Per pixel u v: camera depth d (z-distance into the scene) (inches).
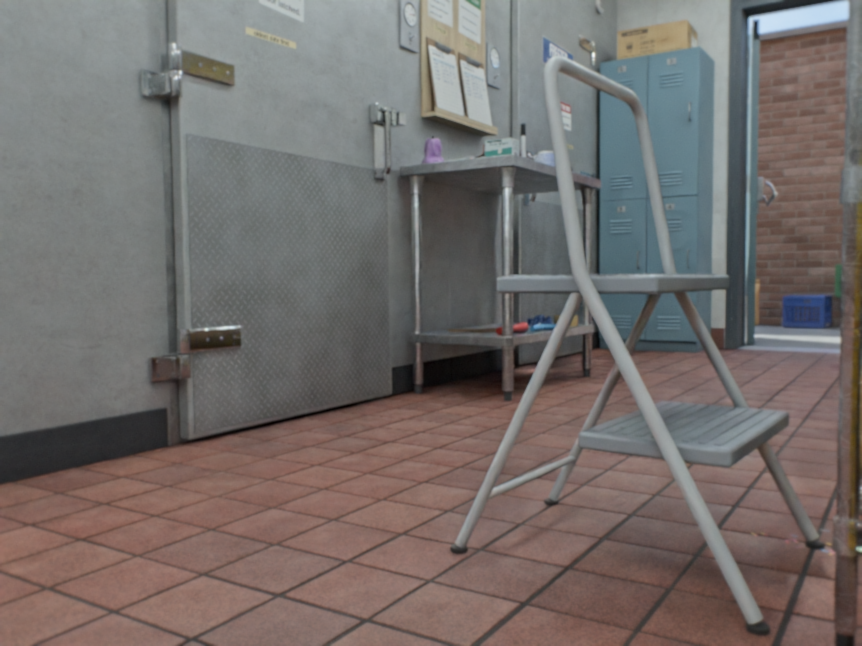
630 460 75.87
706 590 44.26
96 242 76.49
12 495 65.39
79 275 75.03
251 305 91.91
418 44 124.01
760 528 55.04
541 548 51.38
